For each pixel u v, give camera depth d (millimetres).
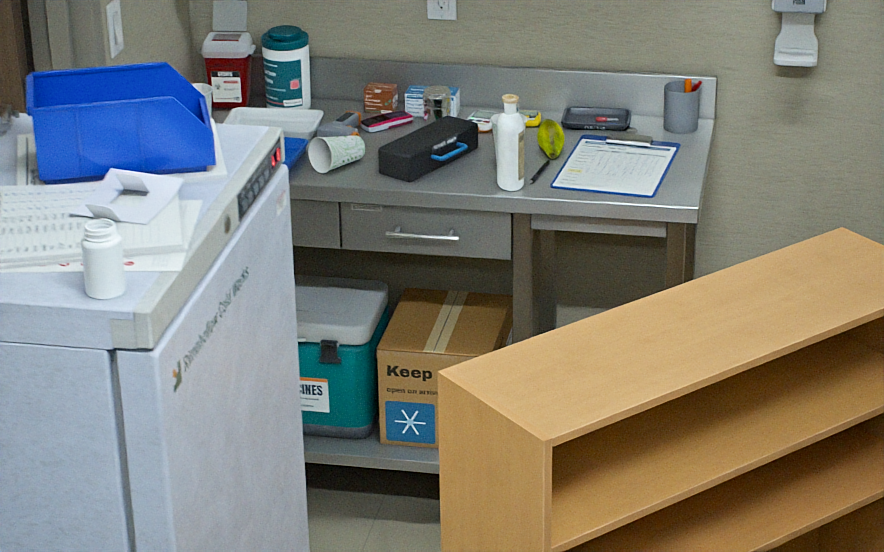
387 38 4588
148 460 2337
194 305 2399
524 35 4518
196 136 2571
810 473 3808
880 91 4409
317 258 4880
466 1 4510
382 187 4156
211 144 2580
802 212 4572
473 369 3365
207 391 2478
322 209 4239
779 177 4545
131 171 2557
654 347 3425
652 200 4064
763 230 4611
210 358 2481
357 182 4183
